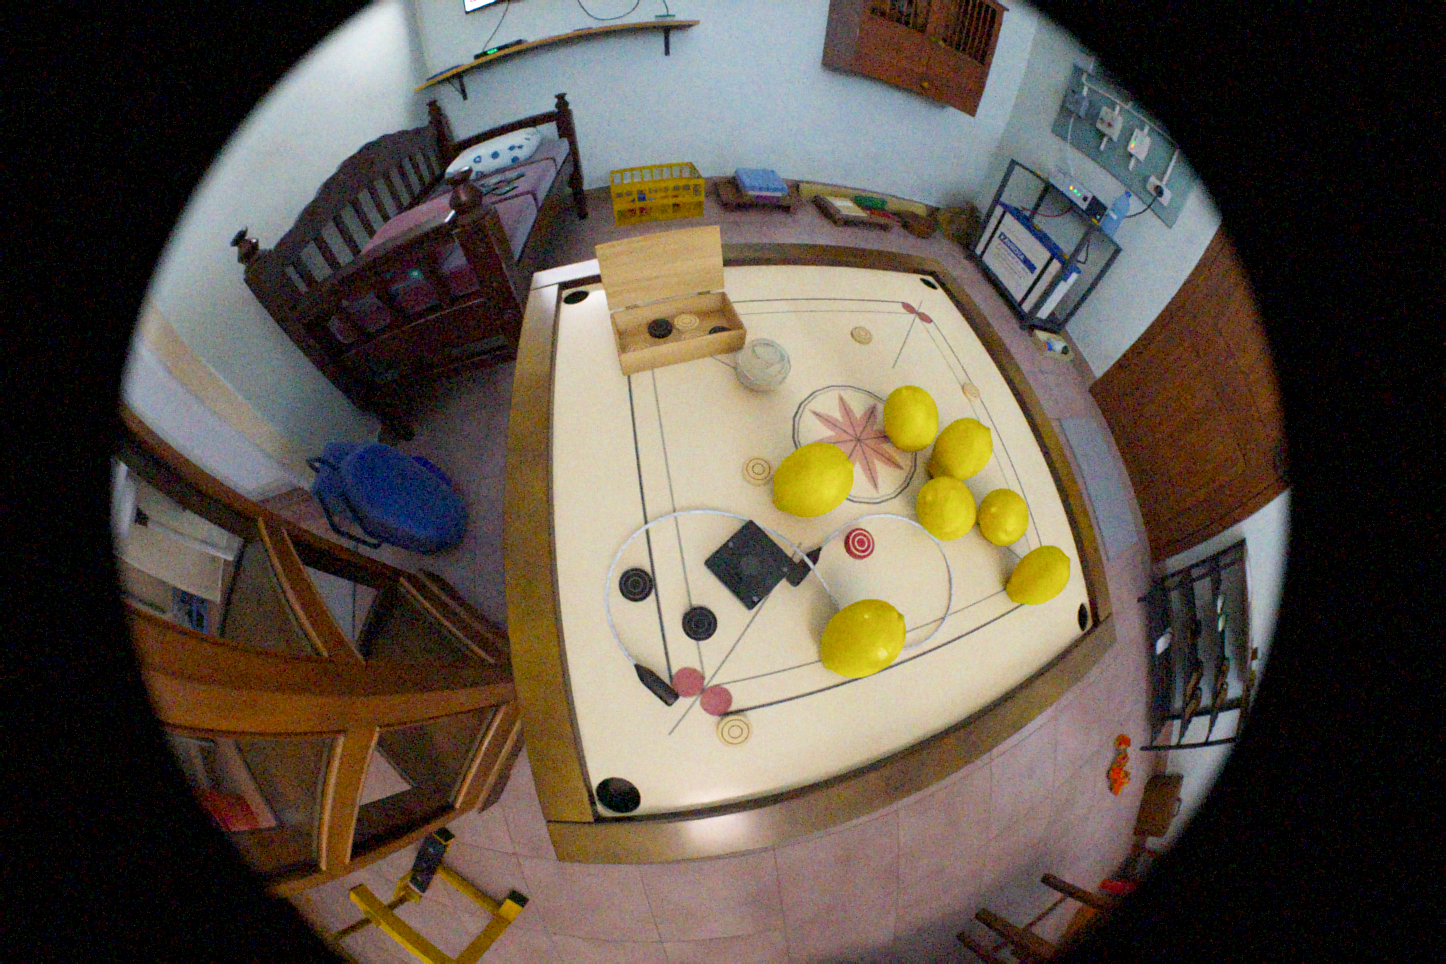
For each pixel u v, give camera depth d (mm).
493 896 437
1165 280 407
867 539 329
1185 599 457
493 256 499
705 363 415
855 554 324
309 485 639
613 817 234
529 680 270
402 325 580
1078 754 534
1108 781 434
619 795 264
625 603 314
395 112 464
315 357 506
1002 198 1194
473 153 740
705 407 391
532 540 318
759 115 1112
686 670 293
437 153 775
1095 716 576
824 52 722
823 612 312
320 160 286
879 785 233
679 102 1026
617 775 254
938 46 421
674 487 356
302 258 399
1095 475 920
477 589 778
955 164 1211
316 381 561
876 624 234
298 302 381
